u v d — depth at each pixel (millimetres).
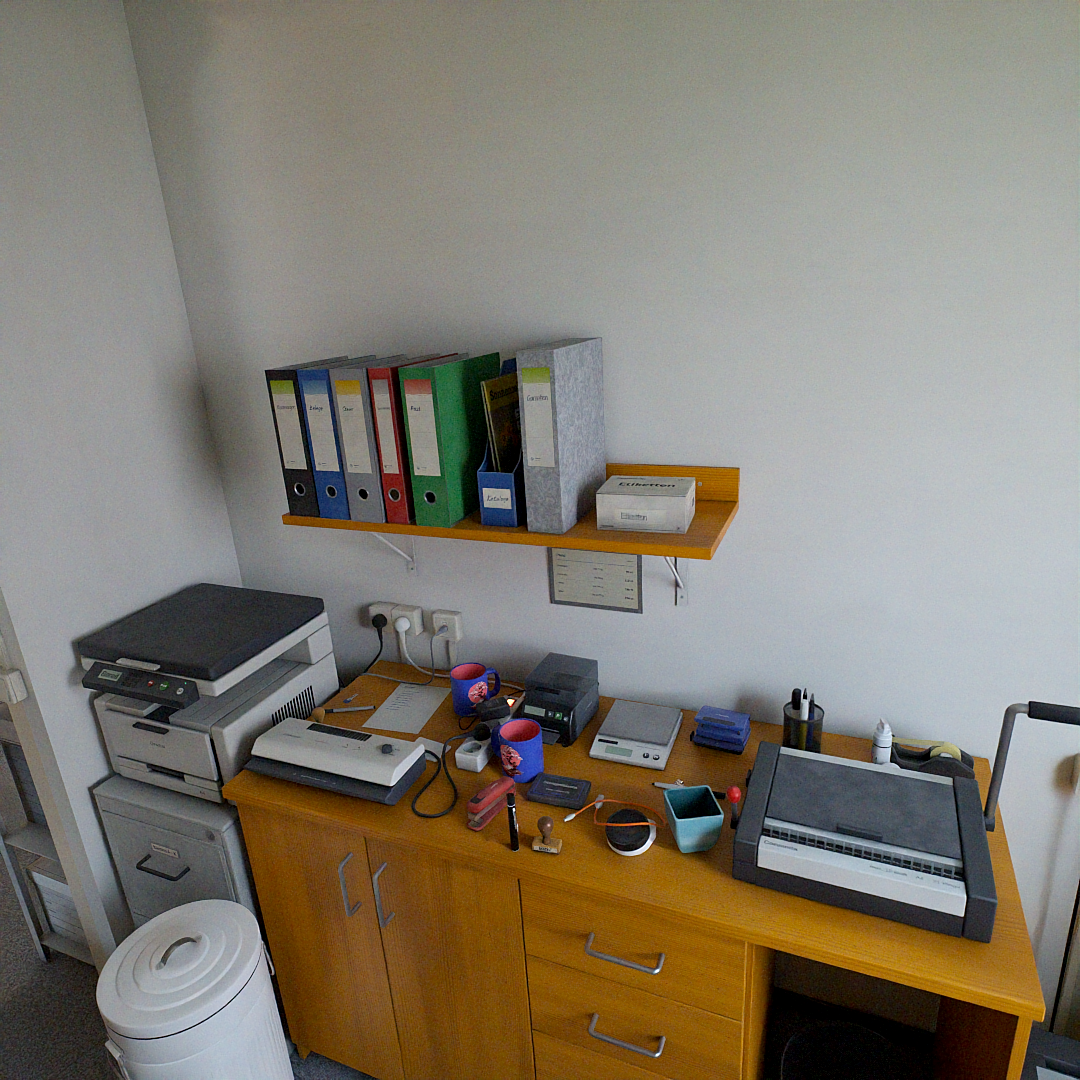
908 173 1282
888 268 1339
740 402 1516
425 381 1426
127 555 1893
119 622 1836
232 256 1884
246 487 2123
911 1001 1821
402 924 1544
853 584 1547
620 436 1639
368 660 2158
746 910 1211
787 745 1584
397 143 1619
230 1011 1440
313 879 1613
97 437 1794
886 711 1608
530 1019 1490
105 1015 1391
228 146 1785
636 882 1281
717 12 1314
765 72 1315
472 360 1546
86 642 1738
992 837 1330
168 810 1721
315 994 1757
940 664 1531
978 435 1370
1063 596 1402
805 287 1401
